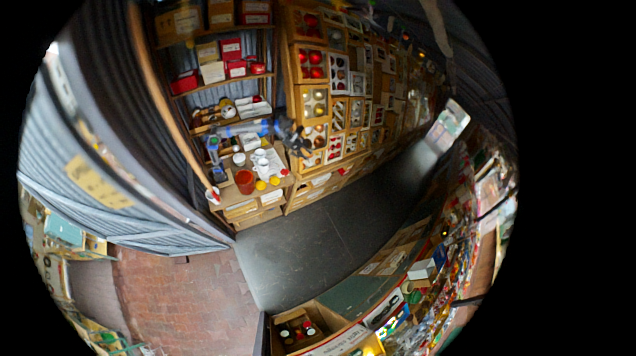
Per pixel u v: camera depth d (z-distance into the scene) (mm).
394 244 1187
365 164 1660
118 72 221
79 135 117
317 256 1419
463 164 670
